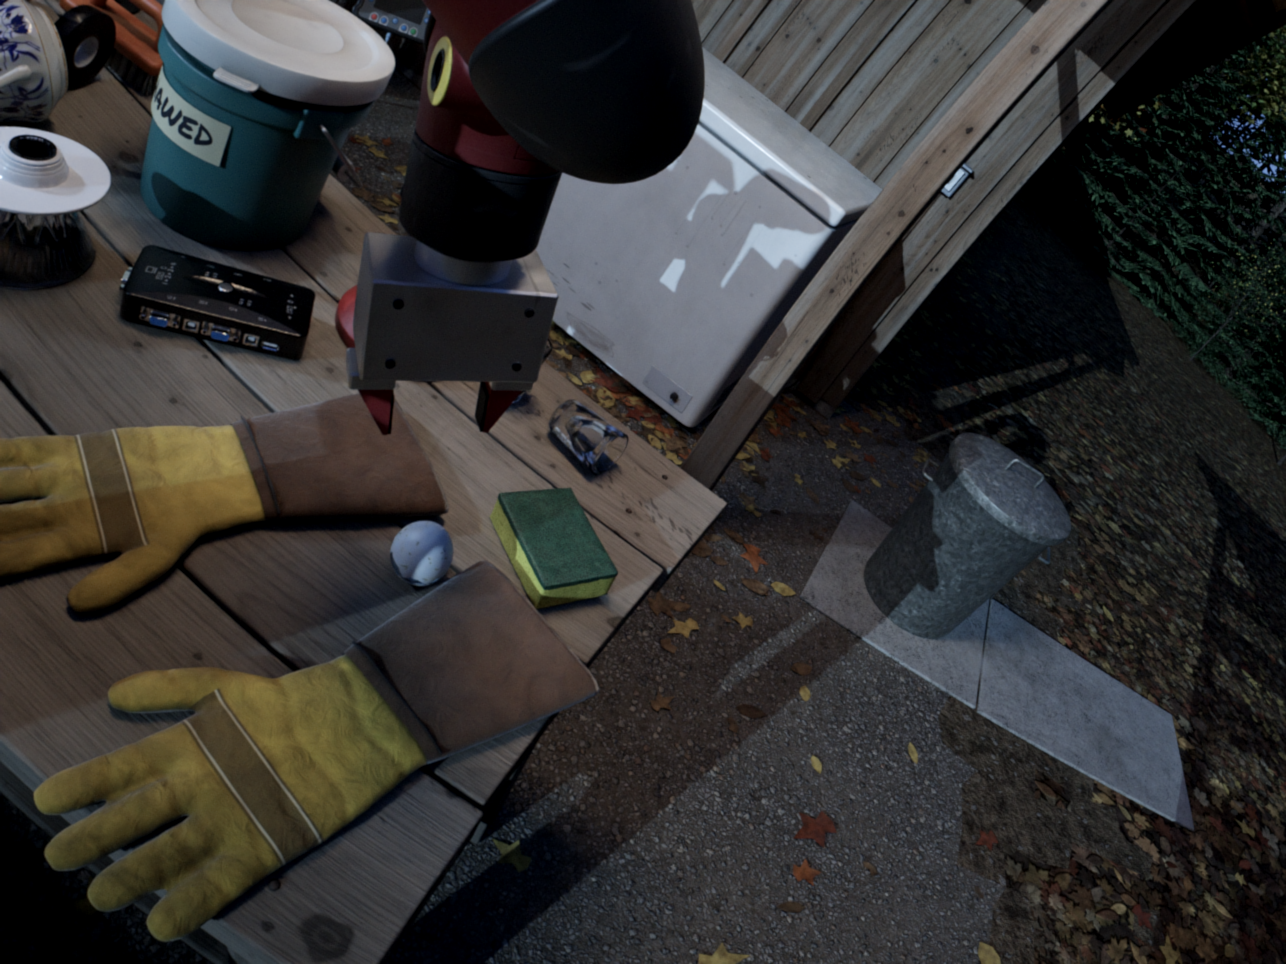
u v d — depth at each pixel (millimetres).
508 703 408
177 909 185
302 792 268
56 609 213
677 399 2005
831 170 2083
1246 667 3914
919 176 1463
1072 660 2695
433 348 335
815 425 2681
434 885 306
